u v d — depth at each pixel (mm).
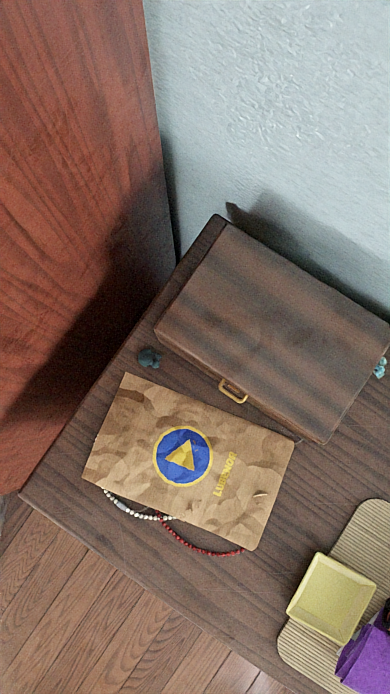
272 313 595
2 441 787
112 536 667
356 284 719
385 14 322
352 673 611
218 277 602
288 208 641
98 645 1516
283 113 480
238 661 1506
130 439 665
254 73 453
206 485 667
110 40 406
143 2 455
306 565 660
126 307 968
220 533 664
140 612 1527
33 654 1514
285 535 665
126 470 659
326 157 500
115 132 511
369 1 320
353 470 674
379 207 520
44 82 366
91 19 368
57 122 412
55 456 681
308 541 663
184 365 694
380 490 670
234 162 621
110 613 1527
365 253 624
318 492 671
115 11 388
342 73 390
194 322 595
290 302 597
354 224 580
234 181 666
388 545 657
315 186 559
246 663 1504
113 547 665
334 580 648
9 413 737
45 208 478
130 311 1016
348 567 655
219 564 661
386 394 686
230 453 671
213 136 597
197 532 666
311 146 499
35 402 817
